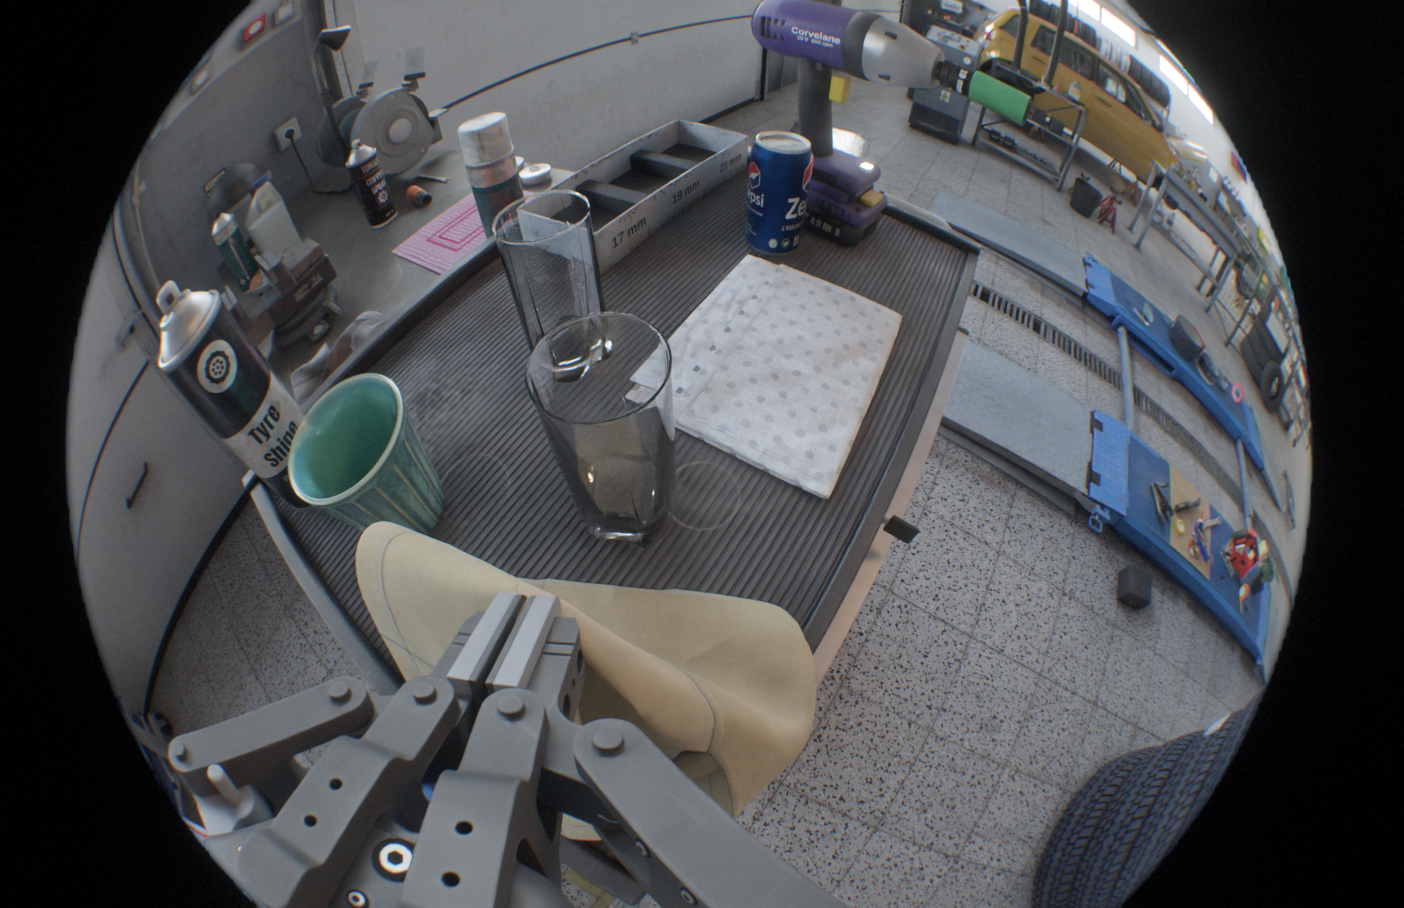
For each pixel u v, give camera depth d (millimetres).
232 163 793
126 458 737
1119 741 917
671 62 2260
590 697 181
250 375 230
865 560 393
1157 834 329
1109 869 421
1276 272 2231
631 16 1798
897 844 893
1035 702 1060
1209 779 252
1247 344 1944
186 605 1127
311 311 623
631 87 2157
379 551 150
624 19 1781
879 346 405
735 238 497
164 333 157
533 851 53
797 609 297
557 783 68
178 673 953
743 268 464
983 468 1486
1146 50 2257
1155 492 1229
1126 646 1097
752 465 351
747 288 447
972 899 742
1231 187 2575
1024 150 3038
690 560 314
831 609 290
